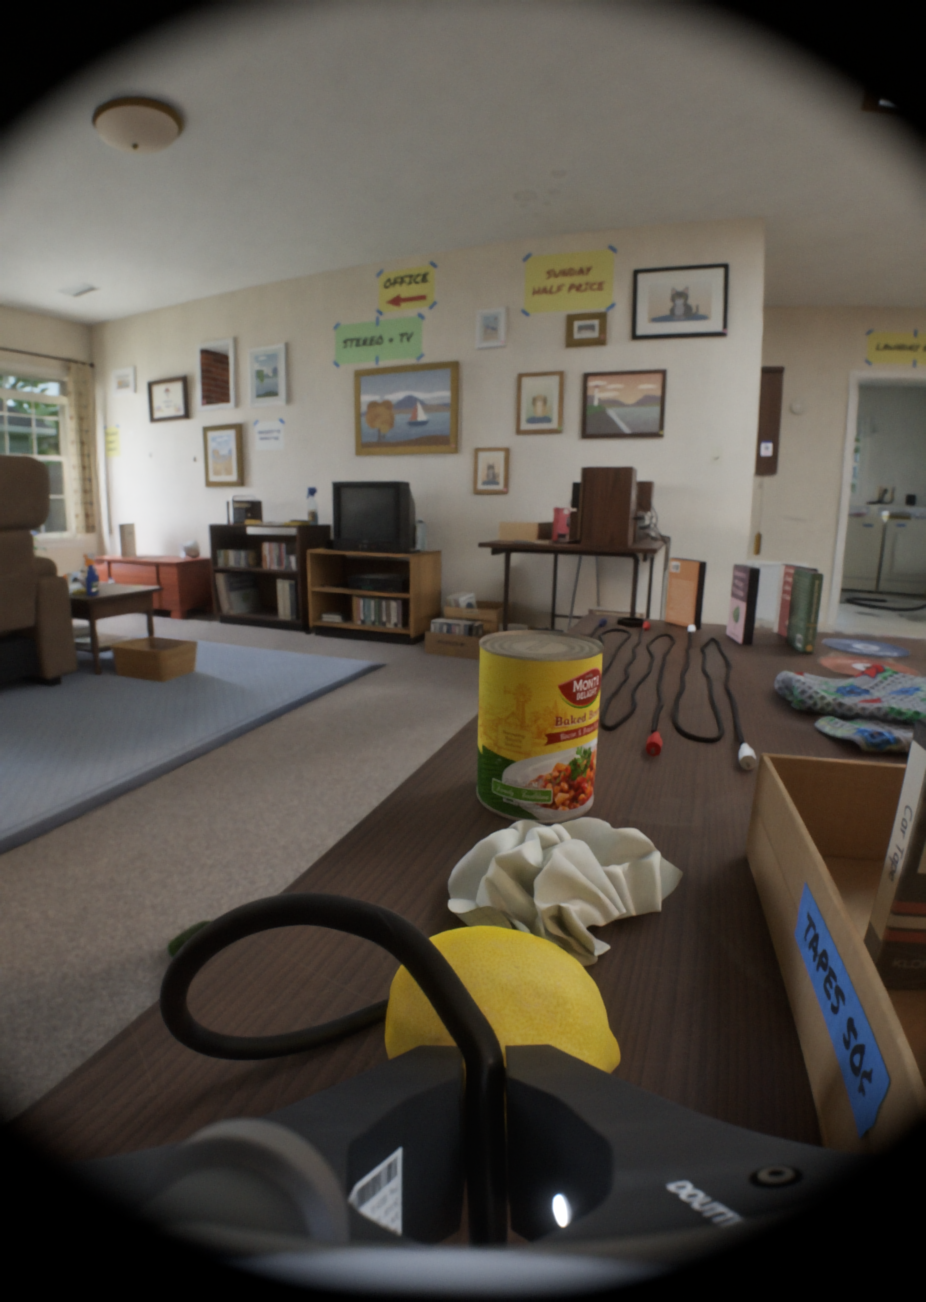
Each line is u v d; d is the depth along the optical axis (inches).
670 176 107.48
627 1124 2.69
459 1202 3.27
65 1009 37.59
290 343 170.12
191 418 188.89
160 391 190.94
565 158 103.61
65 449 200.97
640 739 18.79
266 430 178.59
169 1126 6.20
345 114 90.20
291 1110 2.92
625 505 92.32
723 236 124.06
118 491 207.59
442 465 159.51
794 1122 6.24
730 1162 2.14
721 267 124.89
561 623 155.15
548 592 154.94
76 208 114.41
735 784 15.62
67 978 40.54
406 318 155.57
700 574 35.64
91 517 207.47
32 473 95.20
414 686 116.32
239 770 78.09
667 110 86.35
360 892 11.07
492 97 85.88
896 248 125.54
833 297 164.14
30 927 45.56
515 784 13.56
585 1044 5.88
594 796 15.00
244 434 182.00
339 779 76.11
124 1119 6.19
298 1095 6.83
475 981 6.05
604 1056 6.06
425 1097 3.31
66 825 62.18
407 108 88.98
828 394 176.81
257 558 173.21
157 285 165.96
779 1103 6.55
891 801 11.23
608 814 14.10
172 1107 6.47
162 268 153.43
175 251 142.91
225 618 175.80
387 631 151.58
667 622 38.50
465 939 6.63
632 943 9.72
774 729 19.64
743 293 125.06
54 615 107.32
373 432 164.24
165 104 82.56
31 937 44.39
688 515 138.74
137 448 200.38
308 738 89.50
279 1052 7.08
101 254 140.39
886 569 264.30
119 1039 7.40
